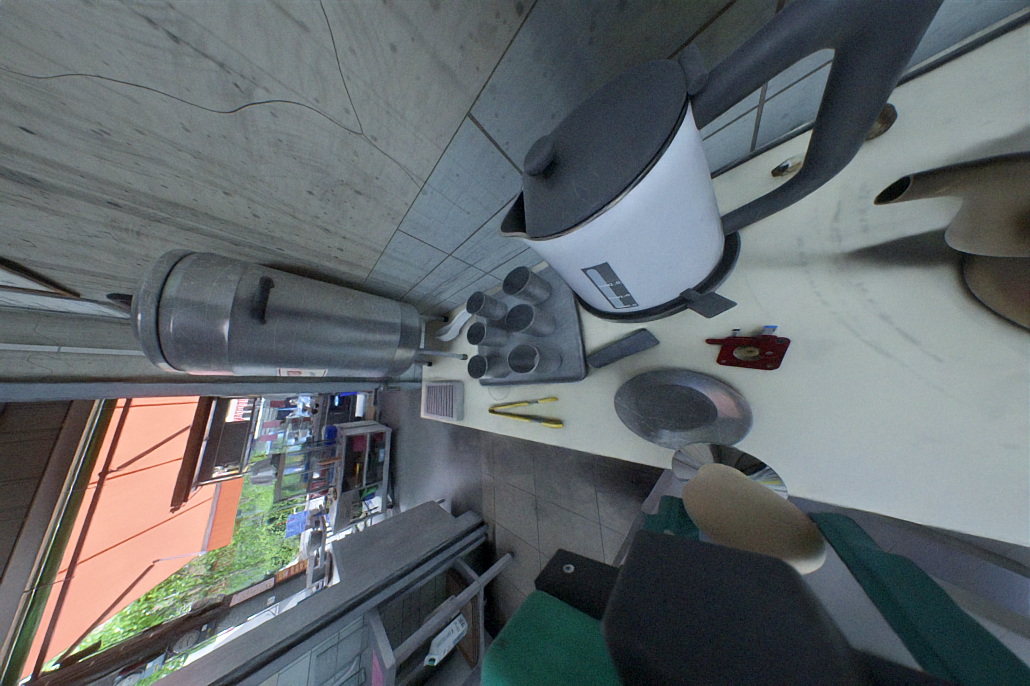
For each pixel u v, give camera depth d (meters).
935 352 0.150
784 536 0.080
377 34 0.151
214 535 3.976
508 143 0.221
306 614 0.954
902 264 0.163
